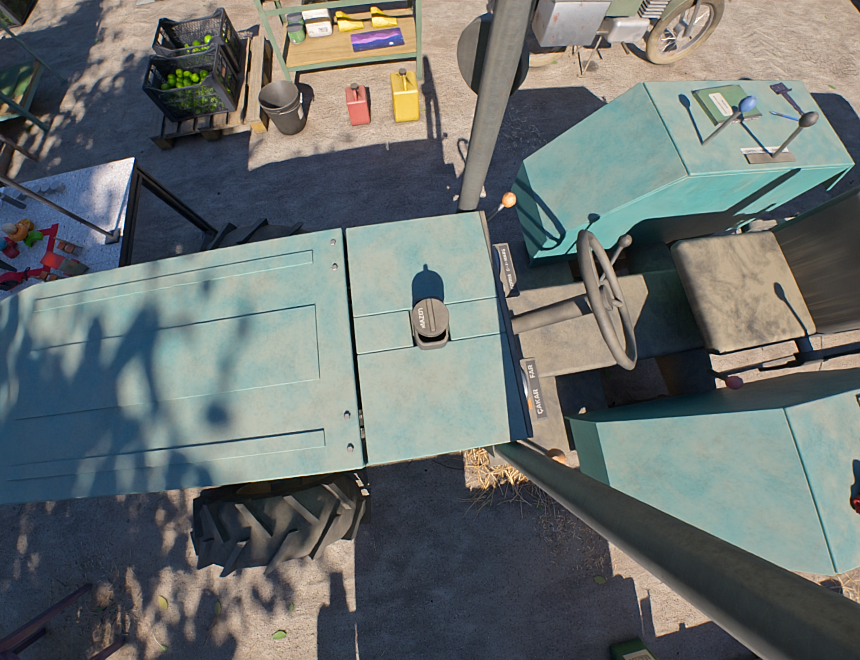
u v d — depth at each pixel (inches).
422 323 25.40
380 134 91.19
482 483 66.63
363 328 28.54
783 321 34.55
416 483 66.59
